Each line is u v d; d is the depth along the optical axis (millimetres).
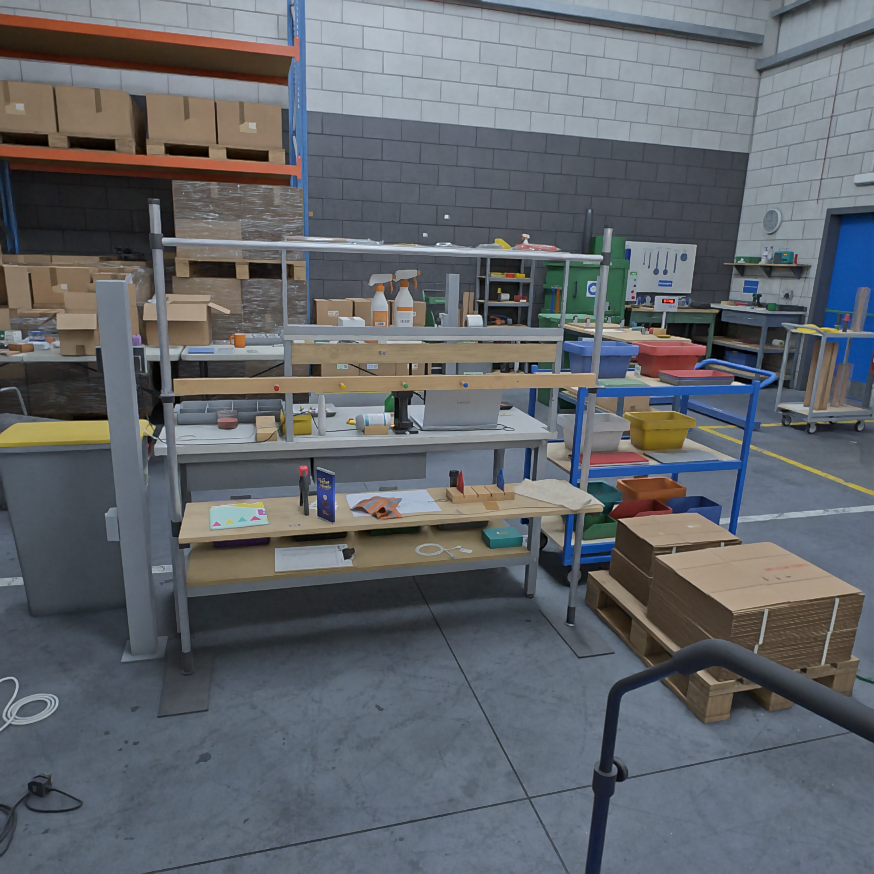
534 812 1744
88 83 6634
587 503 2321
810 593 2140
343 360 2346
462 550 2790
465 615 2707
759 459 5108
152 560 3085
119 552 2591
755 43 8370
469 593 2888
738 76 8498
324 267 7721
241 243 1951
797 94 8016
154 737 1963
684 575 2248
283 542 2806
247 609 2692
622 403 5324
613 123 8209
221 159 6044
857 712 726
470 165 7871
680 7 8058
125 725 2008
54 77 6544
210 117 5959
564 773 1883
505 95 7769
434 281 8116
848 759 1972
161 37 5628
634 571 2603
